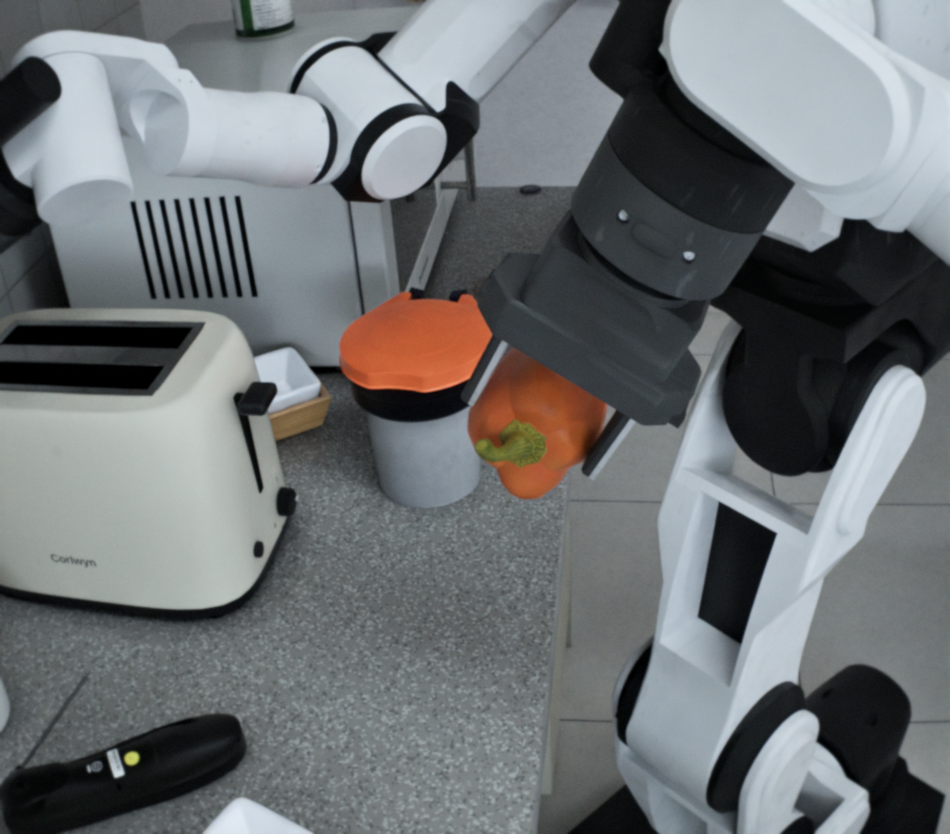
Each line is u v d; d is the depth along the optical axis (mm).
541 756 712
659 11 457
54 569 820
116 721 745
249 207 1016
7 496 786
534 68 2632
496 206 1447
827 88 390
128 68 706
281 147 778
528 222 1396
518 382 601
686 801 1043
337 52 838
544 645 785
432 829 657
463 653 784
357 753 713
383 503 937
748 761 938
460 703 744
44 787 657
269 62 1158
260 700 757
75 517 782
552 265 522
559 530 891
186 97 718
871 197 405
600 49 483
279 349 1101
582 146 2731
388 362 852
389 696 754
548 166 2774
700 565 969
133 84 721
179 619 832
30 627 831
